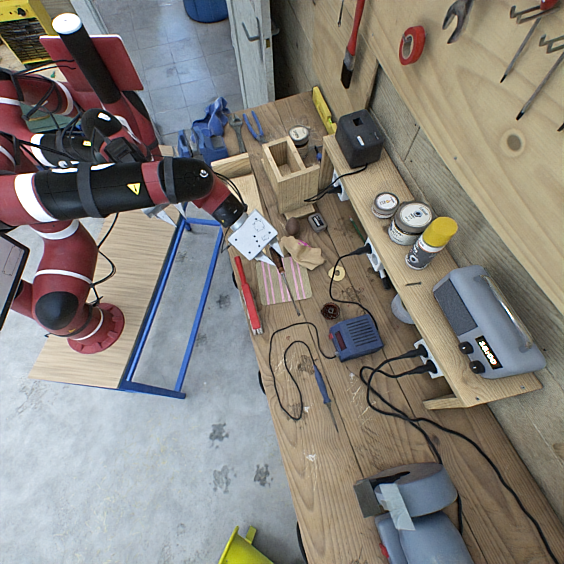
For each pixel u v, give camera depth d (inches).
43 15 66.58
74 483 68.23
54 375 47.20
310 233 47.98
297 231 46.66
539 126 21.57
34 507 67.23
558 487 31.55
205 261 88.11
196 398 72.90
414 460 35.08
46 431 72.71
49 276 36.51
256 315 40.22
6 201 23.28
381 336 40.64
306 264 44.92
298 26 61.02
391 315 41.72
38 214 24.14
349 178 39.82
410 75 31.86
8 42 66.25
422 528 27.03
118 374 46.54
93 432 71.79
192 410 71.92
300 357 40.15
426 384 38.04
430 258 31.71
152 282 52.51
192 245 90.64
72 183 23.47
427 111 30.69
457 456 35.08
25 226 96.61
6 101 37.89
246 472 66.39
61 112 47.67
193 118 112.14
